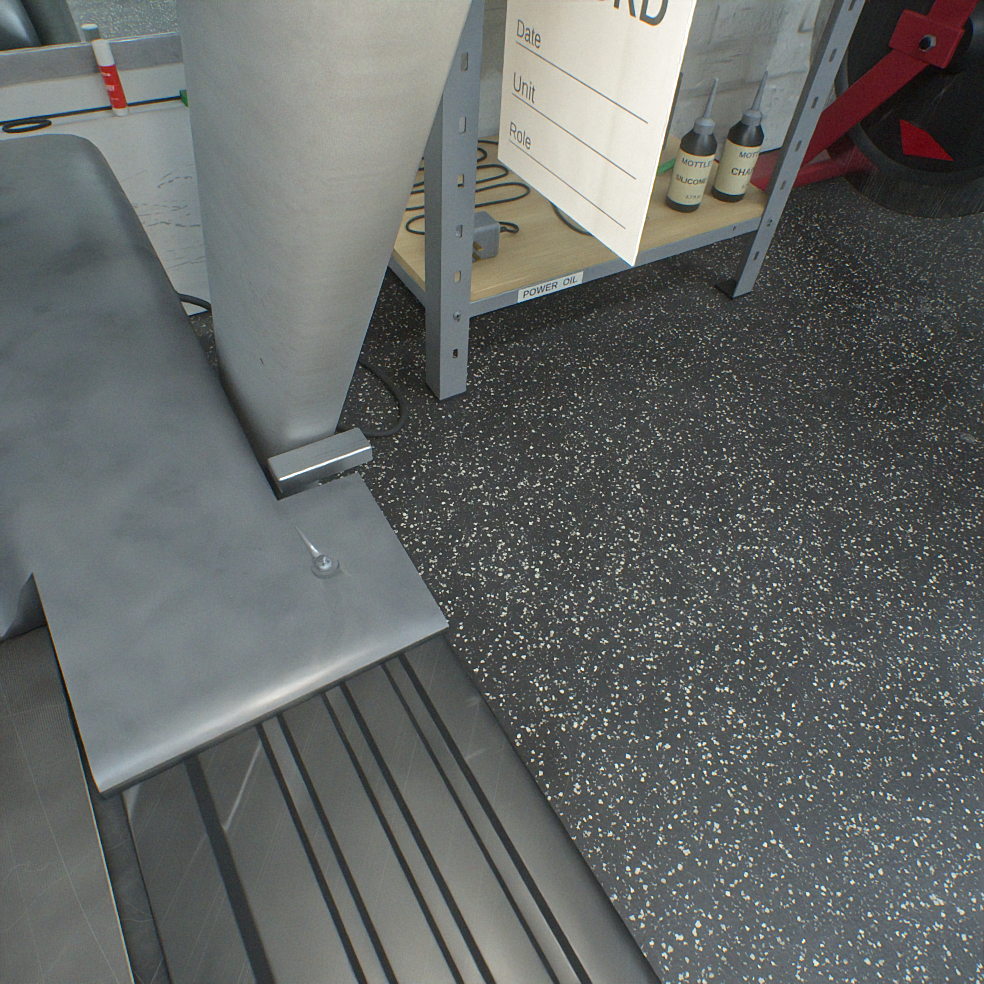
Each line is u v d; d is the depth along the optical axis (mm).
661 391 892
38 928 315
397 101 197
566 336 954
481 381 884
